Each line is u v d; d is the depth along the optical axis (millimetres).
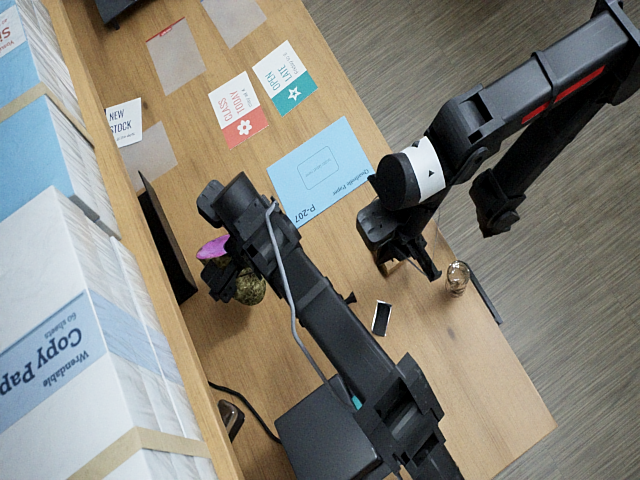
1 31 540
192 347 517
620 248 1869
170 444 393
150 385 415
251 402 1005
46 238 405
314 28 1239
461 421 936
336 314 623
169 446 390
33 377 373
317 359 1009
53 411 363
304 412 861
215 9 1304
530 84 669
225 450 471
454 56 2205
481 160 685
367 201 1089
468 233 1972
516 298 1874
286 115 1181
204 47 1274
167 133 1217
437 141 718
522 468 1713
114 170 578
